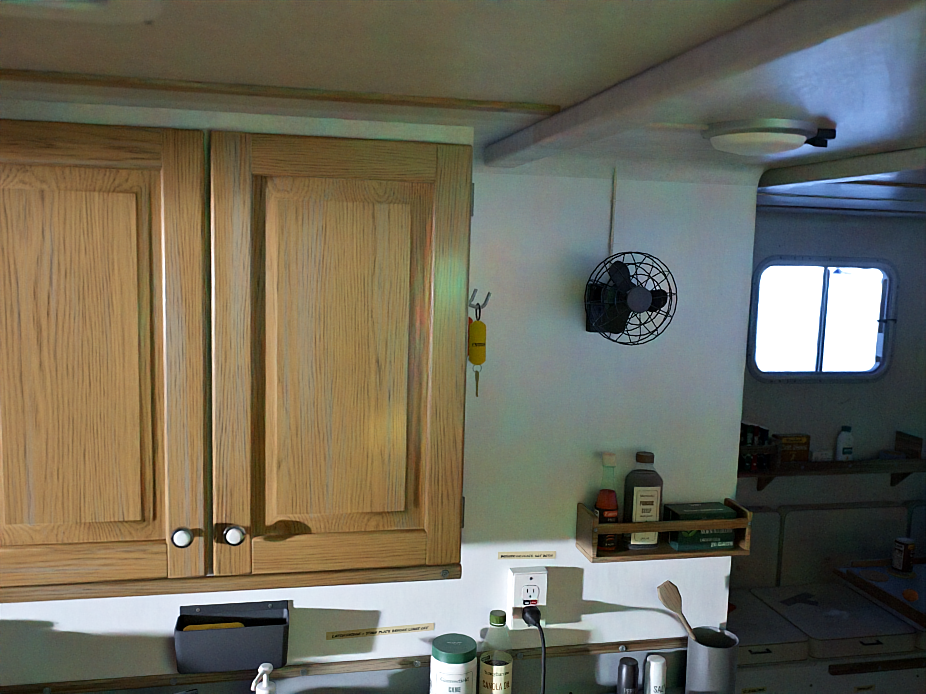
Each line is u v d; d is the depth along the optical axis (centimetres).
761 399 354.1
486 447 163.9
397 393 126.0
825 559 359.6
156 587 123.1
